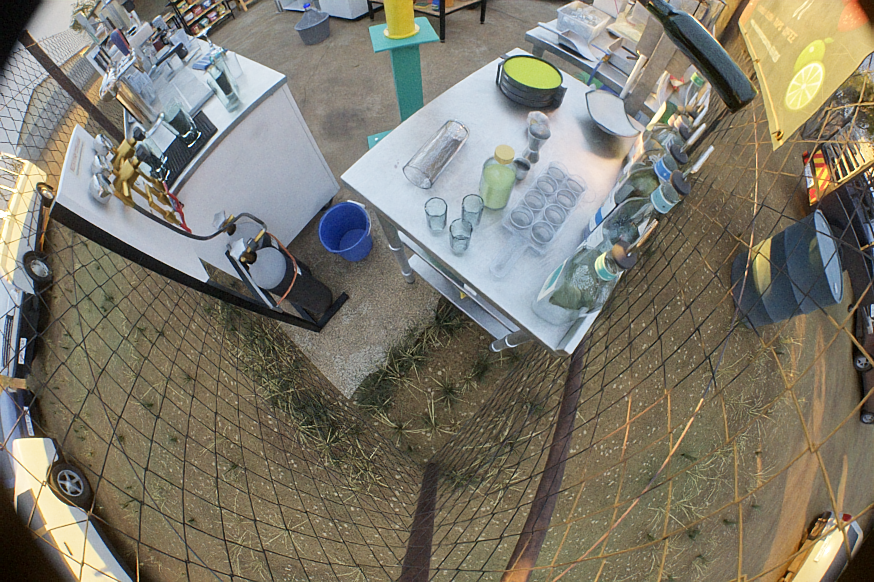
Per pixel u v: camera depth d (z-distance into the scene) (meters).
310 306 1.282
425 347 1.382
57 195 0.128
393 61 0.935
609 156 0.655
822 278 0.635
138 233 0.351
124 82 0.430
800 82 0.135
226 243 1.002
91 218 0.212
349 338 1.408
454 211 0.608
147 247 0.370
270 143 0.895
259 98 0.704
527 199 0.617
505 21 2.127
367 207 1.579
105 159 0.261
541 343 0.562
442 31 1.863
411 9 0.732
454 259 0.583
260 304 0.879
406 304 1.452
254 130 0.792
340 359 1.382
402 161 0.639
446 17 2.130
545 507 0.362
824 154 1.114
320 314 1.435
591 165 0.645
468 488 1.191
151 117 0.664
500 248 0.589
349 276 1.485
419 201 0.614
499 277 0.575
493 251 0.588
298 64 1.968
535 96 0.649
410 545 0.501
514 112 0.682
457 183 0.625
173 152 0.658
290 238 1.372
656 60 0.539
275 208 1.149
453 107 0.683
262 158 0.910
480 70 0.727
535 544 0.295
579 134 0.670
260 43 2.172
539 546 0.294
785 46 0.158
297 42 2.094
